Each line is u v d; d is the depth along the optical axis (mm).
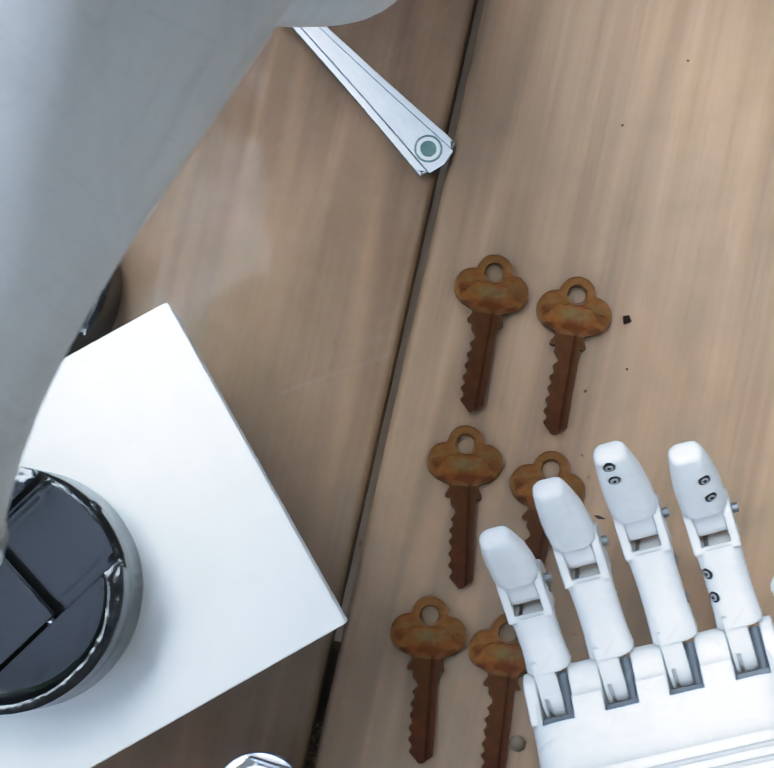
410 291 581
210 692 477
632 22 590
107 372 488
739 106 586
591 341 576
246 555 482
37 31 178
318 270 579
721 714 502
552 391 571
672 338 576
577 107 586
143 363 488
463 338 576
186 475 484
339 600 567
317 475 570
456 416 573
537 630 521
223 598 480
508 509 569
